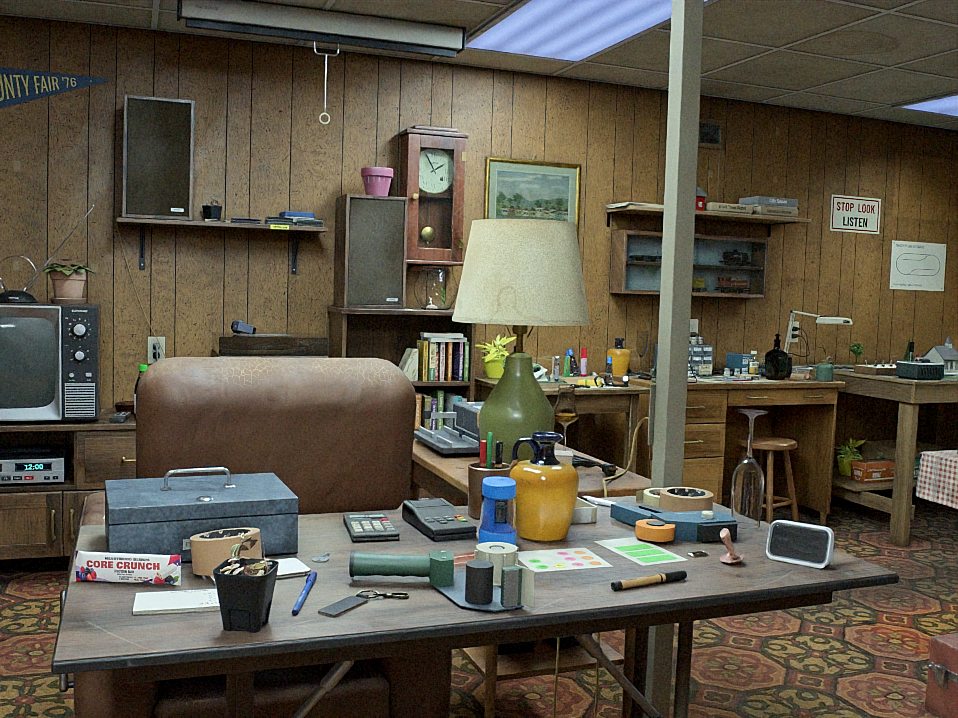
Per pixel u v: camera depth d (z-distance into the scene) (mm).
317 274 4106
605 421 4582
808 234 5035
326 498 1795
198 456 1684
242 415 1690
